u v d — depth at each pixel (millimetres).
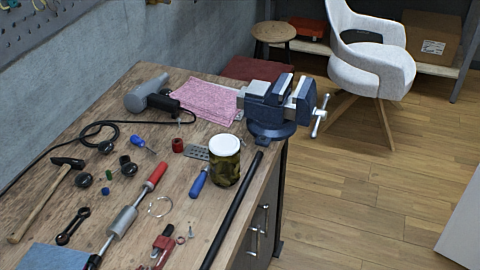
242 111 1483
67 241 1078
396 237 2197
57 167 1288
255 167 1268
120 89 1605
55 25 1263
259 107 1357
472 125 2900
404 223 2267
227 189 1225
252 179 1256
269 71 2651
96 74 1528
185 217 1147
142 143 1356
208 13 2359
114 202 1185
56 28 1270
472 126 2892
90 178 1211
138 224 1129
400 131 2846
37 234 1102
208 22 2386
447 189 2453
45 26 1227
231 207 1147
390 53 2665
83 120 1462
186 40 2169
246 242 1378
